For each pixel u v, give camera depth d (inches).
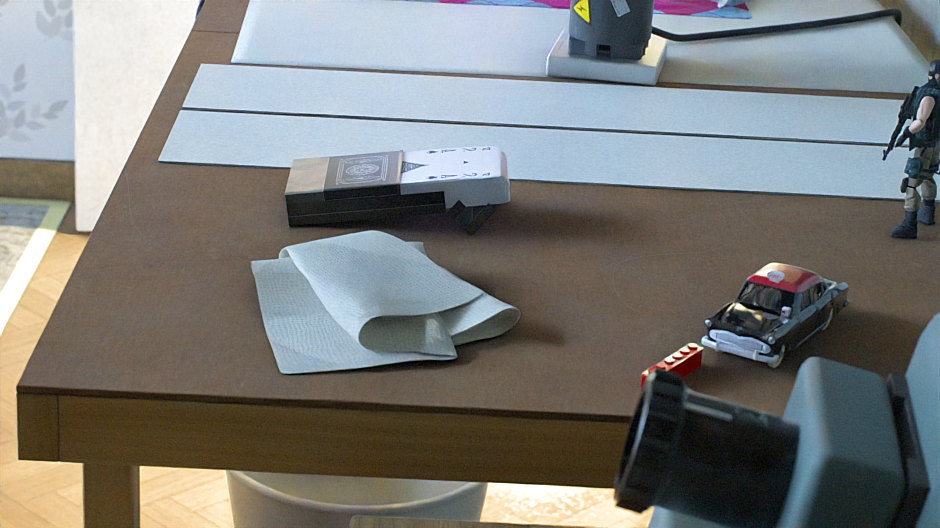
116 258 45.48
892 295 45.89
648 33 60.74
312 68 59.98
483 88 58.80
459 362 41.30
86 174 133.01
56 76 137.46
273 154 52.42
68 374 39.80
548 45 63.58
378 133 54.47
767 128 56.71
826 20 67.32
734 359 42.16
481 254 46.88
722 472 28.60
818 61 63.56
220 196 49.52
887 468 27.53
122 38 129.89
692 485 28.68
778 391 40.82
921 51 70.84
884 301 45.54
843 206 51.25
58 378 39.61
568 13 67.31
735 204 50.96
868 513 27.53
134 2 129.09
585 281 45.69
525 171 52.24
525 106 57.41
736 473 28.60
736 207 50.76
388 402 39.40
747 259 47.49
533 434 39.59
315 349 41.32
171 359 40.69
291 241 47.00
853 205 51.36
